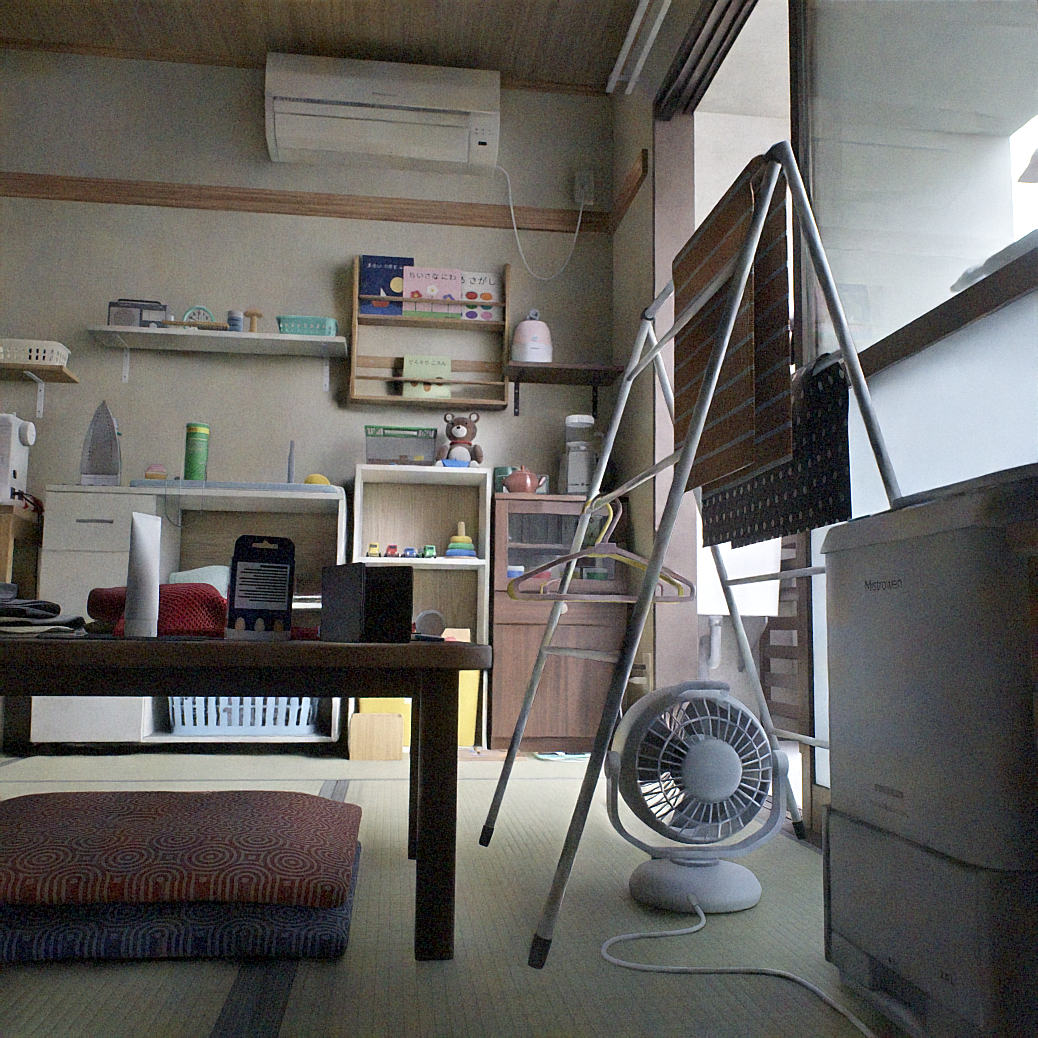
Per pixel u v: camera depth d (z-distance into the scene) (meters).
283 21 3.292
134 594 1.238
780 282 1.239
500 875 1.508
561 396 3.528
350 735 2.825
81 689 1.108
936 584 0.855
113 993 1.000
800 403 1.241
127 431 3.324
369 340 3.461
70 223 3.373
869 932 0.959
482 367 3.493
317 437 3.403
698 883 1.315
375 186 3.523
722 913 1.317
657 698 1.393
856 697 0.997
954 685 0.824
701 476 1.396
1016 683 0.791
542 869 1.549
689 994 1.018
